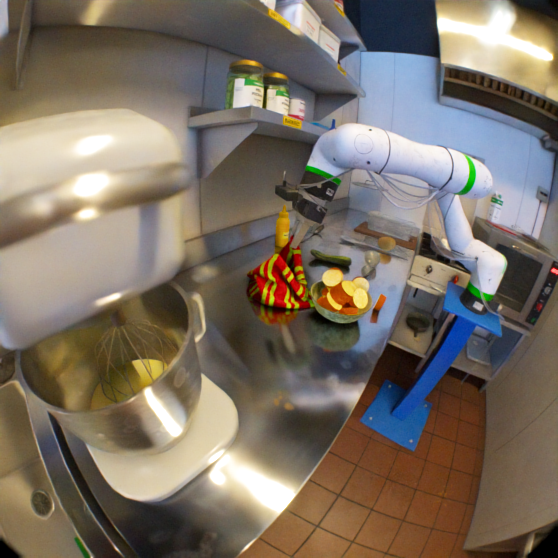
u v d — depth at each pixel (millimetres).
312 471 260
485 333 1468
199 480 232
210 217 845
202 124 572
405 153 410
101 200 54
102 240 92
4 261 51
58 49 198
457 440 855
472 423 928
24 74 164
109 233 94
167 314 313
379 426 1059
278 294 649
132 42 339
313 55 579
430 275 1167
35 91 216
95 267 92
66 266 79
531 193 920
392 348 1674
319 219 583
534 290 762
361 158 419
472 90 844
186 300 254
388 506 611
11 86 154
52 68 218
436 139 1316
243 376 430
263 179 1009
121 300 116
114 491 173
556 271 627
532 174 863
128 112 112
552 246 759
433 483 657
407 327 1613
